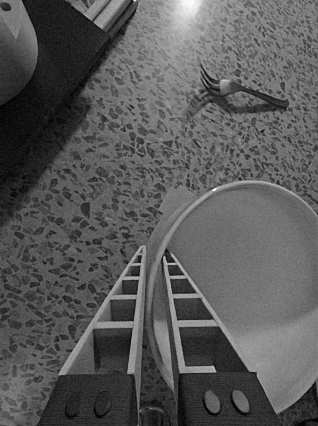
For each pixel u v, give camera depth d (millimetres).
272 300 181
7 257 136
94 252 152
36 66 125
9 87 113
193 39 189
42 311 140
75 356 50
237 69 202
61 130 151
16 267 137
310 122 226
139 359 59
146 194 166
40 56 126
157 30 179
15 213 139
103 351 63
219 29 199
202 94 188
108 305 72
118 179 161
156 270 108
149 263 121
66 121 152
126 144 164
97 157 157
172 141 176
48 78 126
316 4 242
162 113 175
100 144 158
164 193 171
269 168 205
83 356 54
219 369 61
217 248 173
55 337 141
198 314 76
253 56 209
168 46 181
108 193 158
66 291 145
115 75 166
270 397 131
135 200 163
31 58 119
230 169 191
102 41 138
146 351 158
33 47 119
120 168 162
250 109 203
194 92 186
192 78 186
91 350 59
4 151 117
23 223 140
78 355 51
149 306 105
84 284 148
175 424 160
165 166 173
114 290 79
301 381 135
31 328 137
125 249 158
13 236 138
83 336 56
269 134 208
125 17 166
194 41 190
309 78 230
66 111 153
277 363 152
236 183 126
